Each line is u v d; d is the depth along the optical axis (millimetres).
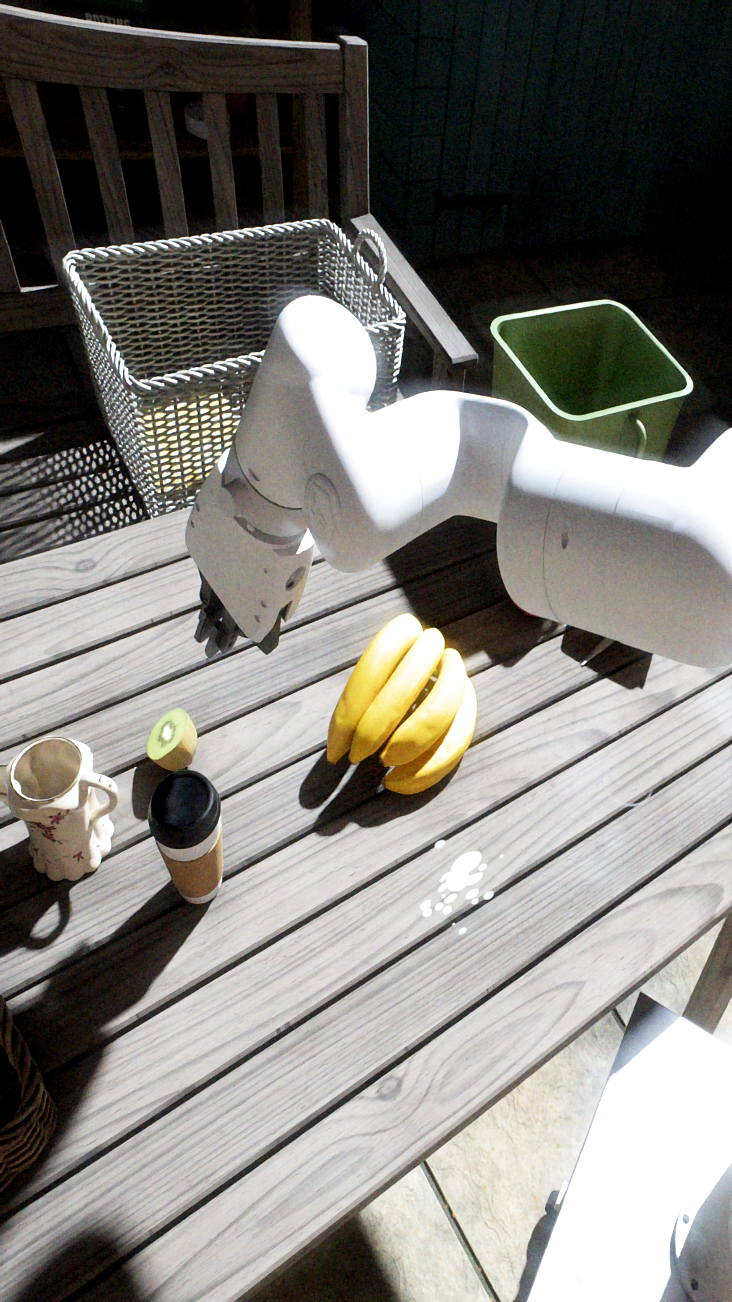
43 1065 649
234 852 812
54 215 1306
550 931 899
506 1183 1450
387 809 902
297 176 2602
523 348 1177
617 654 1144
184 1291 609
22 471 1301
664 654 478
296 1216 669
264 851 826
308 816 863
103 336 1186
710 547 438
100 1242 603
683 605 445
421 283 1622
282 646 959
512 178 2910
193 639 919
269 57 1421
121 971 711
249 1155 678
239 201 2743
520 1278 1375
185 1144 662
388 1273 1303
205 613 679
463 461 585
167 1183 642
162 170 1389
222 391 1277
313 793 879
